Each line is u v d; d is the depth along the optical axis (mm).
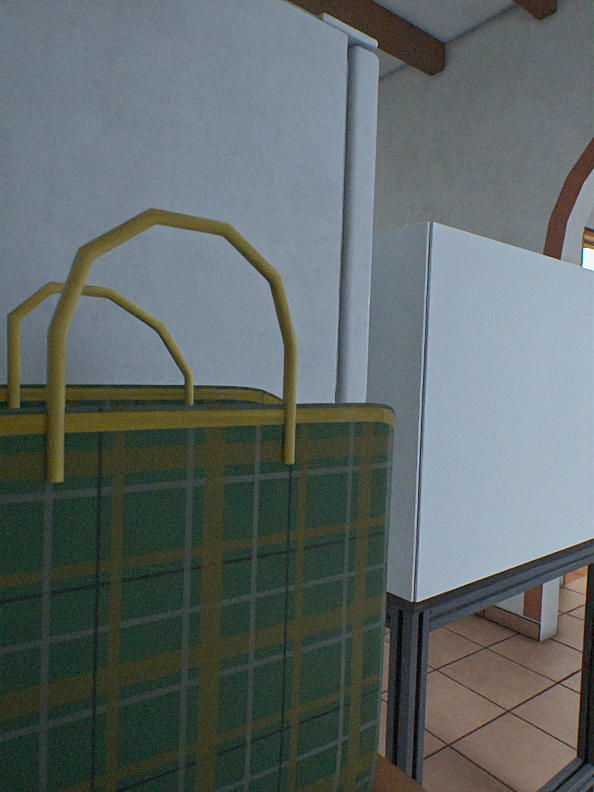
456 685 2222
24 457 278
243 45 663
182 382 641
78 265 284
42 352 549
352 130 778
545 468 1173
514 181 2709
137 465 309
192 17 623
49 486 285
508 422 1073
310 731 386
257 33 674
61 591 291
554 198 2552
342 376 795
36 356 546
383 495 415
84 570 297
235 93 661
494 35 2794
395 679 979
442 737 1902
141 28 589
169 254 623
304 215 732
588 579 1469
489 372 1023
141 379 611
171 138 616
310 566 378
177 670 329
